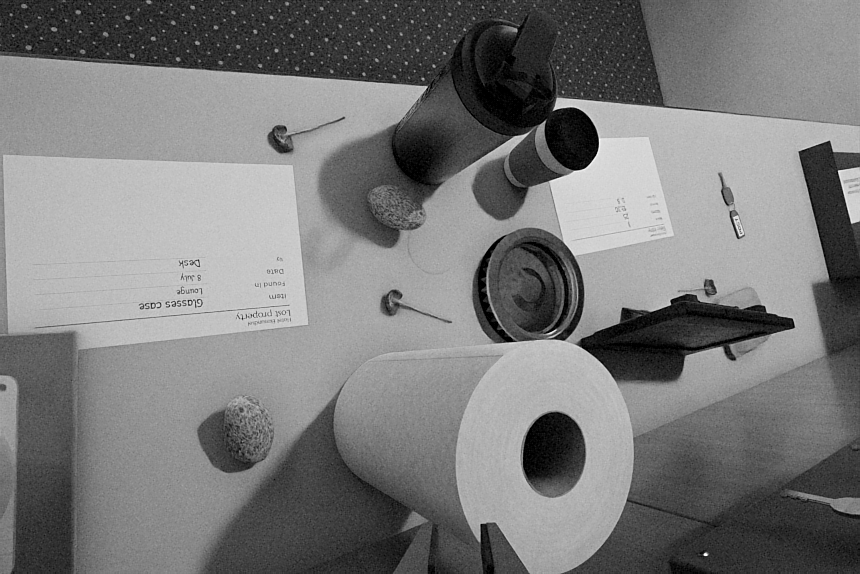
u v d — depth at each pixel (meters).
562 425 0.294
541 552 0.257
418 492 0.289
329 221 0.470
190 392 0.392
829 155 0.886
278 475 0.413
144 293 0.388
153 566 0.362
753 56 1.875
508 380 0.265
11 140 0.363
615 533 0.374
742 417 0.600
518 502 0.256
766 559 0.276
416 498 0.297
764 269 0.809
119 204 0.389
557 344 0.284
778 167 0.885
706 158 0.780
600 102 0.680
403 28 1.625
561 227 0.607
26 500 0.326
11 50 1.107
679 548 0.335
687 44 2.102
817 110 1.712
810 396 0.631
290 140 0.462
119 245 0.385
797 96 1.761
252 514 0.399
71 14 1.175
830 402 0.590
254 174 0.443
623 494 0.290
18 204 0.358
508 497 0.253
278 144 0.452
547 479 0.292
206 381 0.399
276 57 1.402
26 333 0.341
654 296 0.669
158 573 0.363
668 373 0.658
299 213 0.457
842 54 1.628
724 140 0.814
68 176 0.376
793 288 0.843
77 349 0.359
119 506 0.359
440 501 0.263
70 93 0.385
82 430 0.356
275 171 0.452
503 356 0.266
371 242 0.487
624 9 2.212
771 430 0.533
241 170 0.438
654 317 0.500
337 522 0.429
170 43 1.272
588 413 0.287
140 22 1.245
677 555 0.298
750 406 0.640
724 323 0.514
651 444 0.567
